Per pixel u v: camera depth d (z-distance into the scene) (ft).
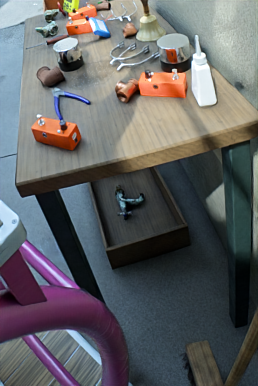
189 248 3.638
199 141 1.799
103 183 4.830
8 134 6.664
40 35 3.825
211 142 1.803
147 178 4.661
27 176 1.941
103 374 1.624
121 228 4.104
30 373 2.535
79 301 1.266
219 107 1.943
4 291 1.098
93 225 4.307
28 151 2.136
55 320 1.135
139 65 2.596
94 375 2.399
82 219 4.440
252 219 2.482
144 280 3.488
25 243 1.862
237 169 1.976
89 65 2.878
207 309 3.031
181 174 4.575
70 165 1.916
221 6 2.084
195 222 3.891
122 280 3.563
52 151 2.068
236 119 1.816
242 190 2.050
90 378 2.388
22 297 1.057
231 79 2.240
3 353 2.734
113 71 2.673
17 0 15.438
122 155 1.860
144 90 2.249
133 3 3.819
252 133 1.784
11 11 14.172
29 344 2.220
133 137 1.957
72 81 2.732
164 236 3.553
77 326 1.236
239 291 2.530
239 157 1.937
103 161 1.864
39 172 1.941
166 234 3.543
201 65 1.918
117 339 1.458
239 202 2.094
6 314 1.008
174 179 4.541
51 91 2.695
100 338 1.384
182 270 3.450
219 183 3.121
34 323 1.064
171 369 2.685
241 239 2.250
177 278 3.393
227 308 2.975
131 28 3.095
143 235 3.927
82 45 3.264
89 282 2.413
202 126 1.856
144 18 2.933
